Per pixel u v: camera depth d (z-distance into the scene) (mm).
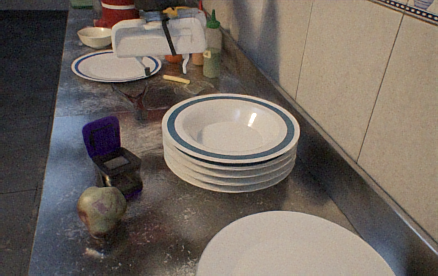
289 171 725
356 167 648
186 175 699
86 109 978
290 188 748
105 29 1401
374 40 600
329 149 712
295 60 859
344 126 703
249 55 1139
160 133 898
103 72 1169
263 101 833
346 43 670
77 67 1169
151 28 786
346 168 666
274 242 566
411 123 545
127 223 646
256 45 1076
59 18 4665
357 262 538
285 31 891
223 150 665
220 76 1210
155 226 643
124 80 1106
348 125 691
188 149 657
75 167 770
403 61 547
